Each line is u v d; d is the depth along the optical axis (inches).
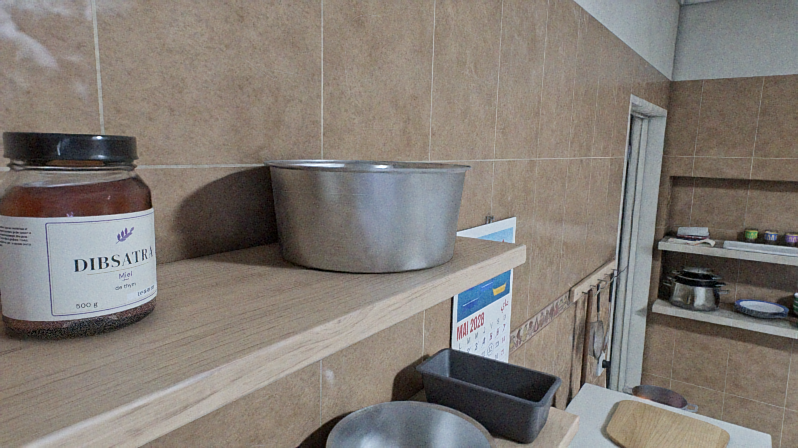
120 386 9.05
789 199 106.99
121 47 16.30
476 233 38.60
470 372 33.15
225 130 19.69
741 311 108.98
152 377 9.40
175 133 18.04
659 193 113.99
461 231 36.51
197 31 18.35
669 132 111.71
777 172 102.19
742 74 103.68
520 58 42.55
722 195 113.24
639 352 117.63
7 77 14.01
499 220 42.50
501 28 38.95
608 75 66.73
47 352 10.43
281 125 21.96
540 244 51.71
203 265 17.82
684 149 110.47
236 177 20.32
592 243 69.29
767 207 109.11
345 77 25.01
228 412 21.24
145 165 17.28
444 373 33.62
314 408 25.65
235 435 21.68
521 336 49.75
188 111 18.36
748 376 108.53
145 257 12.00
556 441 28.67
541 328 54.66
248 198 20.91
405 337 32.11
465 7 34.07
